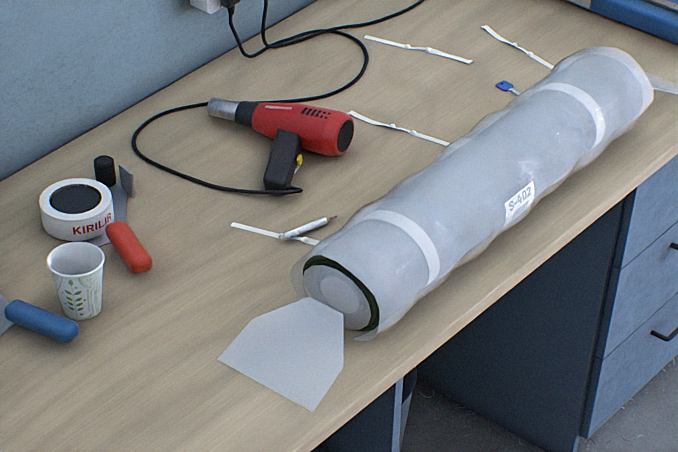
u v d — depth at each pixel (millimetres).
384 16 2980
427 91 2793
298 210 2533
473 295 2383
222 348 2289
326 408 2200
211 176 2598
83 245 2307
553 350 3090
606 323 2963
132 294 2375
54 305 2355
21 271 2412
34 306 2295
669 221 2929
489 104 2765
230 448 2141
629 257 2858
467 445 3303
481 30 2947
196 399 2210
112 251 2451
